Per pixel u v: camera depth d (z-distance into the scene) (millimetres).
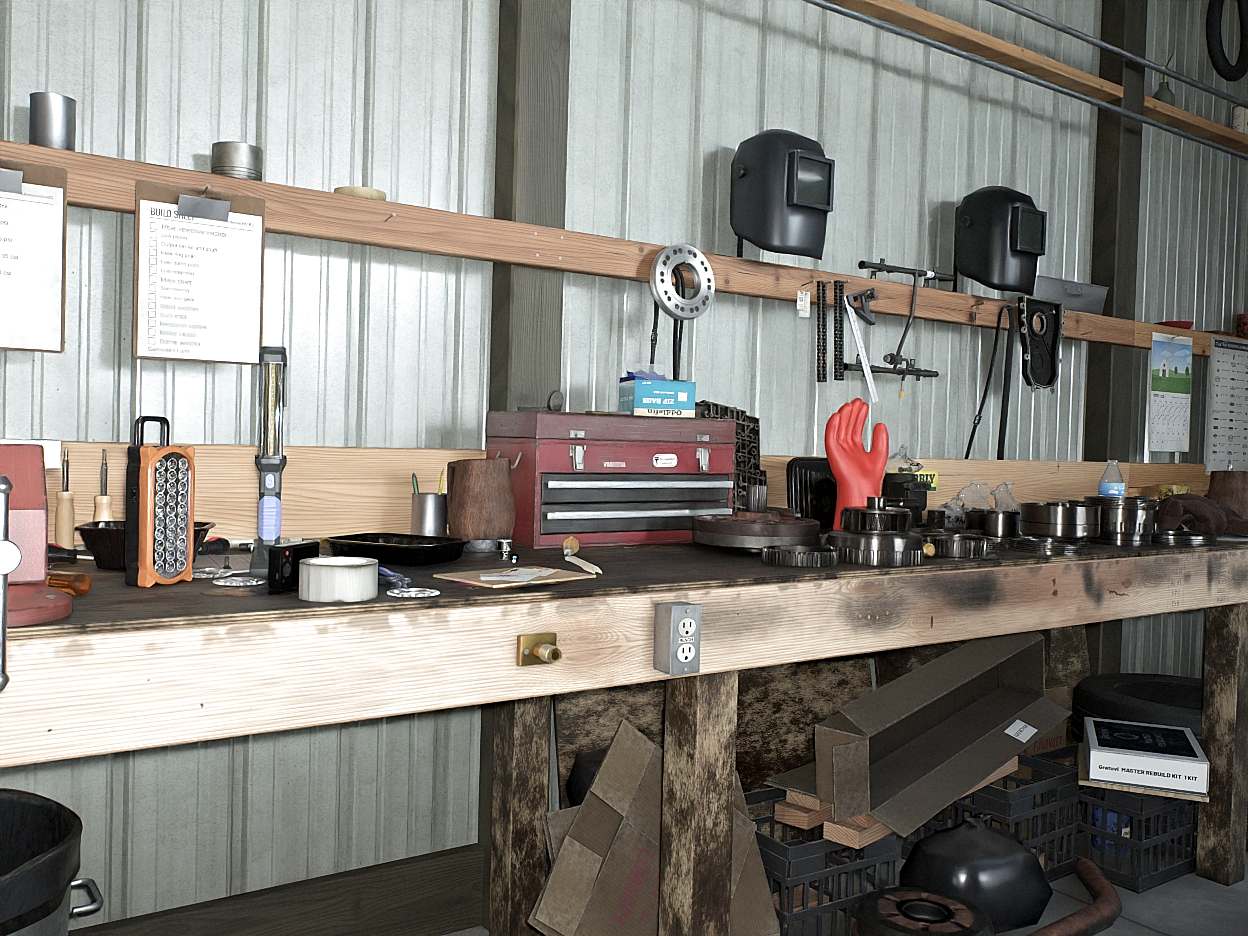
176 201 1971
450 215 2293
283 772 2270
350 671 1392
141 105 2068
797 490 2777
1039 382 3500
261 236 2059
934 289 3209
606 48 2670
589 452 2212
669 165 2799
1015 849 2558
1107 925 2562
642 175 2747
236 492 2058
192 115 2117
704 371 2889
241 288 2041
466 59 2459
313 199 2122
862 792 2270
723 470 2422
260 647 1324
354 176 2331
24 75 1949
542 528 2155
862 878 2428
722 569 1891
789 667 3028
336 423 2308
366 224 2187
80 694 1210
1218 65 4096
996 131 3570
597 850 2130
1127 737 2914
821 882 2361
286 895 2244
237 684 1310
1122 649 4129
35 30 1957
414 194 2392
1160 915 2678
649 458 2301
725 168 2905
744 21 2927
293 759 2281
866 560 2030
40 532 1100
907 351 3355
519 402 2450
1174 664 4357
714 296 2901
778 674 3001
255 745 2234
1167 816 2879
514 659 1532
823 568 1951
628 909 2109
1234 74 4140
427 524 2173
